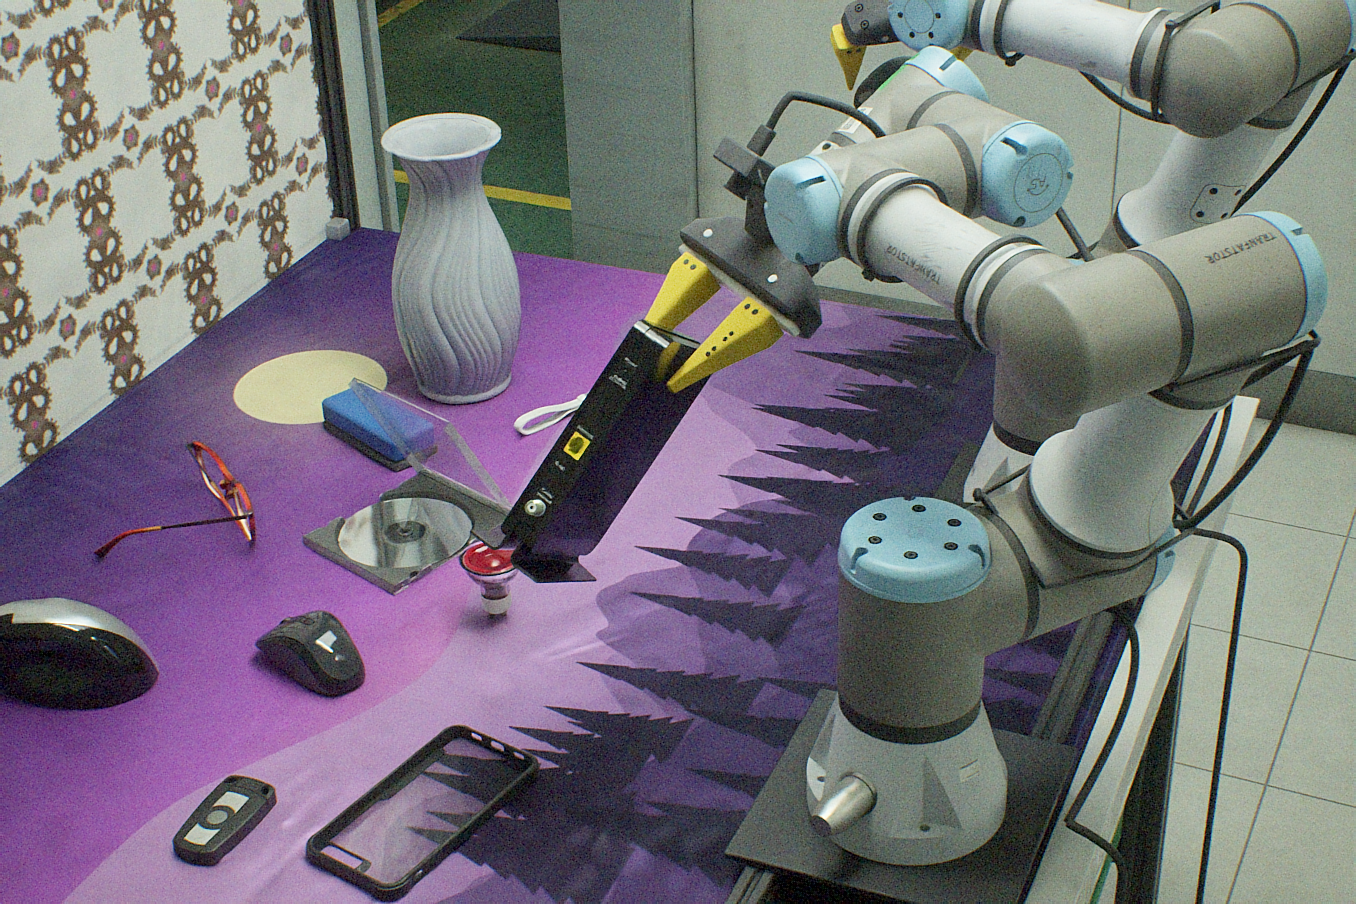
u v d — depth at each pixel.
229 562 1.637
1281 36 1.366
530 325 1.977
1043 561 1.235
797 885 1.296
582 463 1.271
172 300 1.932
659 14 3.312
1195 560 1.599
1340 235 3.074
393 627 1.553
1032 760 1.353
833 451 1.754
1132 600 1.505
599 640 1.530
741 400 1.836
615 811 1.363
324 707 1.471
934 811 1.266
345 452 1.781
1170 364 1.055
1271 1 1.389
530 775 1.385
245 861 1.333
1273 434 1.179
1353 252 3.078
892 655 1.215
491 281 1.787
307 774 1.407
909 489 1.698
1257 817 2.459
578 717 1.451
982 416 1.797
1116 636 1.512
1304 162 3.044
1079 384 1.033
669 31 3.319
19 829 1.367
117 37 1.788
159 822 1.369
